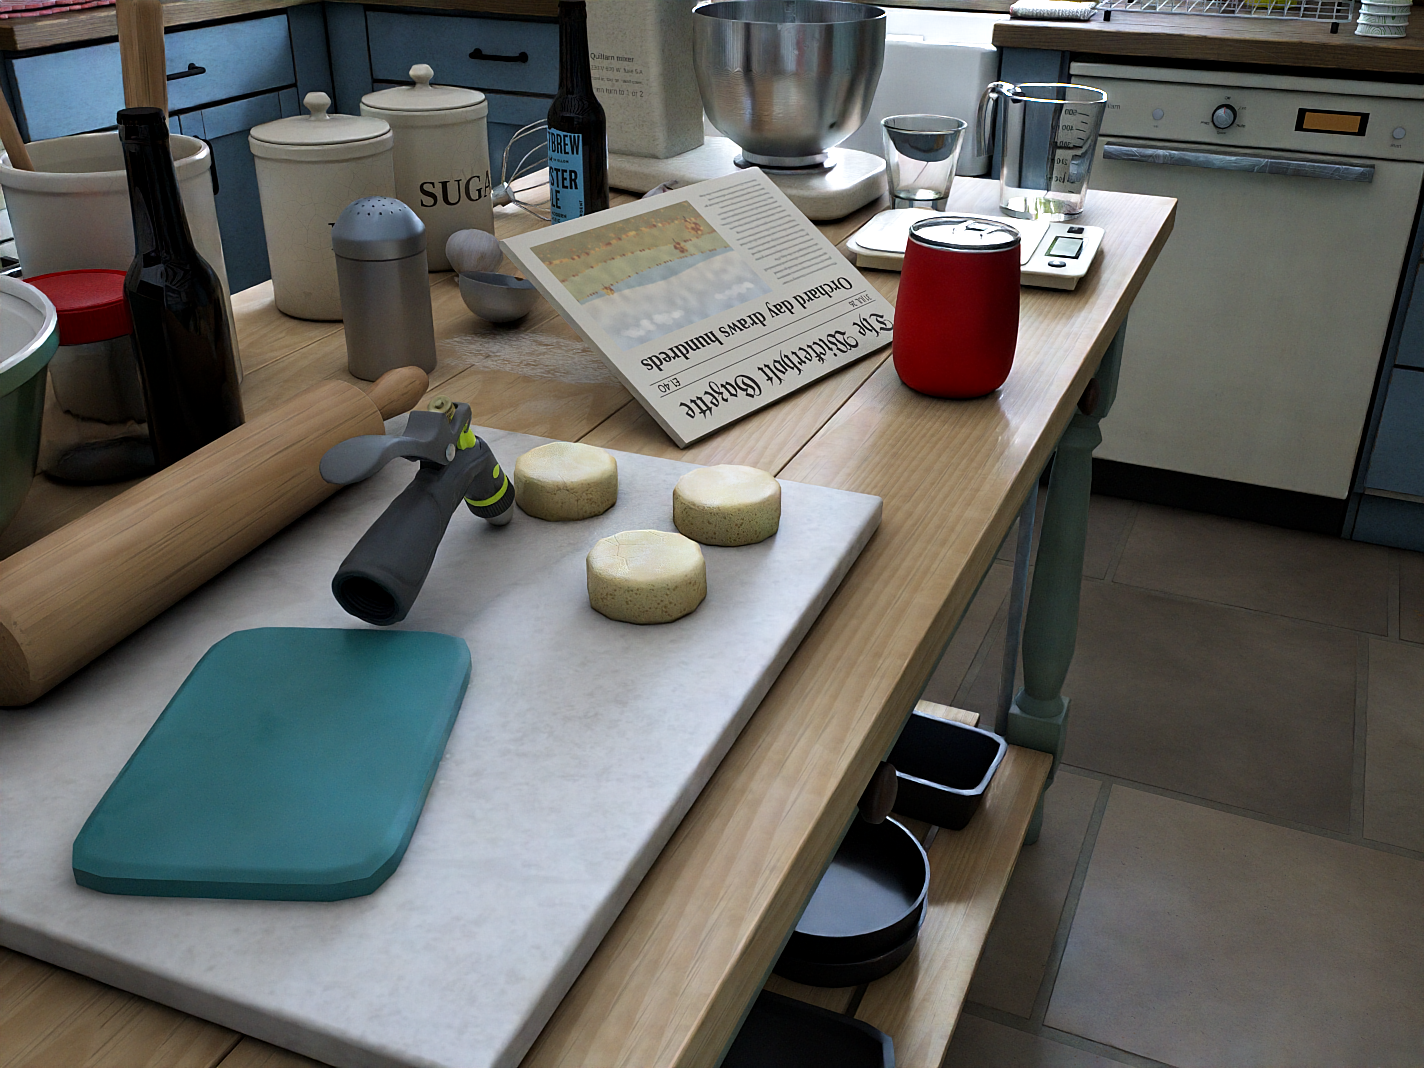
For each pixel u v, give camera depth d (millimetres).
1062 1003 1637
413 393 862
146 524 653
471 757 581
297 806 533
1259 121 2389
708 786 599
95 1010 485
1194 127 2435
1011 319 974
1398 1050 1580
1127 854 1873
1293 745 2098
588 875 517
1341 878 1836
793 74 1375
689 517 750
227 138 2861
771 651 656
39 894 506
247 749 564
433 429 673
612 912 513
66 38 2407
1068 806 1963
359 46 3043
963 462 902
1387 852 1884
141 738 591
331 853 510
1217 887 1817
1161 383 2653
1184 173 2477
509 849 529
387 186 1126
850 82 1400
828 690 665
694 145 1577
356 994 464
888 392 1011
